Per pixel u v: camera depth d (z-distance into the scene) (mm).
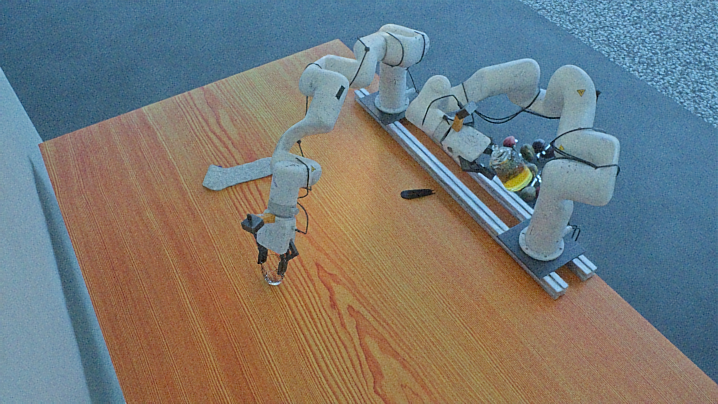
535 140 3122
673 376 1414
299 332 1519
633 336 1490
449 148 1579
